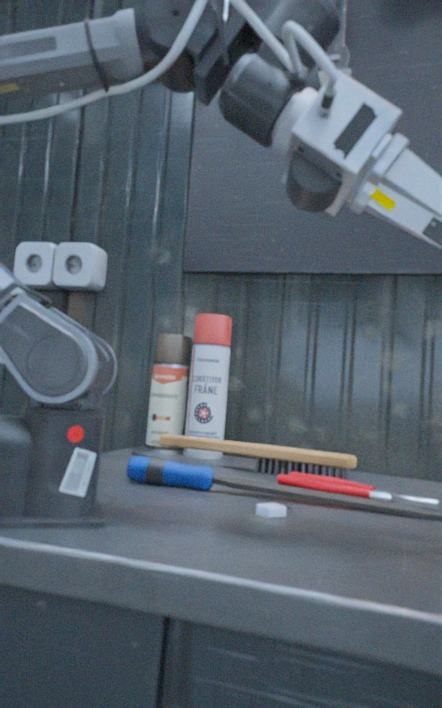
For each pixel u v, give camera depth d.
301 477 0.738
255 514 0.540
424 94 0.979
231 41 0.480
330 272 0.994
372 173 0.446
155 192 1.121
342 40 1.010
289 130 0.471
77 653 0.413
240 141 1.067
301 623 0.338
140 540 0.420
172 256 1.097
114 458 0.854
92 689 0.407
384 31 1.010
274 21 0.474
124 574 0.373
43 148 1.206
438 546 0.480
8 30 1.261
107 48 0.483
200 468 0.642
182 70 0.500
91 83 0.518
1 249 1.211
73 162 1.182
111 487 0.620
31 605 0.427
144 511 0.515
